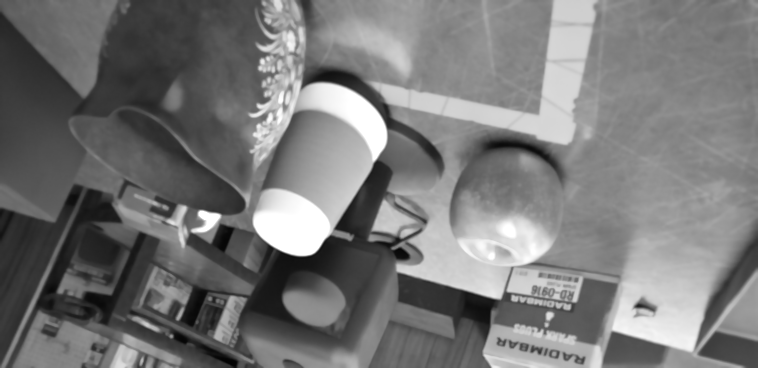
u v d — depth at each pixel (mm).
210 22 286
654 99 326
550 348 541
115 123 343
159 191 369
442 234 581
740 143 334
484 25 318
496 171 390
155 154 364
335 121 382
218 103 293
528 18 304
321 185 376
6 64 489
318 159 376
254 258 4039
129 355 3168
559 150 396
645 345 1647
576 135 376
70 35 471
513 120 383
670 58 297
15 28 488
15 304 4598
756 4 256
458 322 3889
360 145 390
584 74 326
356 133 387
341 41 368
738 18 264
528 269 570
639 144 364
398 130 428
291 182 372
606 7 282
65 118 558
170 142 370
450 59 351
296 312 415
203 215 667
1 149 507
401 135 429
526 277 568
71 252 2503
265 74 303
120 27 291
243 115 303
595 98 340
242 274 2452
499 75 349
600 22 291
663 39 288
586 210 453
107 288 3152
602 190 422
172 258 2566
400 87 391
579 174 413
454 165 457
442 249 616
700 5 265
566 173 417
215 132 295
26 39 501
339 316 410
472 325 3929
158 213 520
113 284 3150
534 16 301
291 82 322
